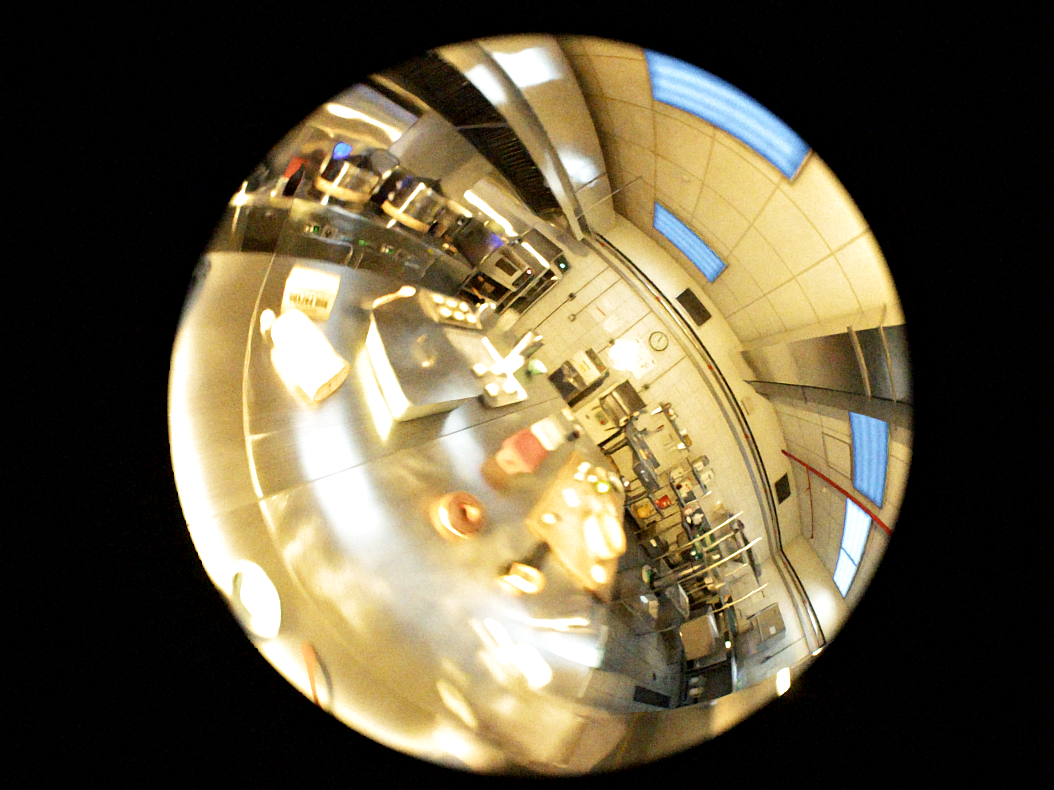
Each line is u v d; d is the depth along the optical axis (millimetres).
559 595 459
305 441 237
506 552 455
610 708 484
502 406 864
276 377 213
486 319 1331
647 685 795
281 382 222
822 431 1124
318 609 96
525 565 430
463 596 303
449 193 1542
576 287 3348
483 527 459
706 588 2430
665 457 3186
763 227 735
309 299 296
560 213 1766
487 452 639
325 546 177
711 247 1591
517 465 666
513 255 2233
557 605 428
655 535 2739
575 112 700
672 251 2482
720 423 2766
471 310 1228
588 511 813
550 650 304
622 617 1509
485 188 1720
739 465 2664
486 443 660
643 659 1128
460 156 1141
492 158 1286
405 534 311
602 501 964
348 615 129
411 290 792
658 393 3120
